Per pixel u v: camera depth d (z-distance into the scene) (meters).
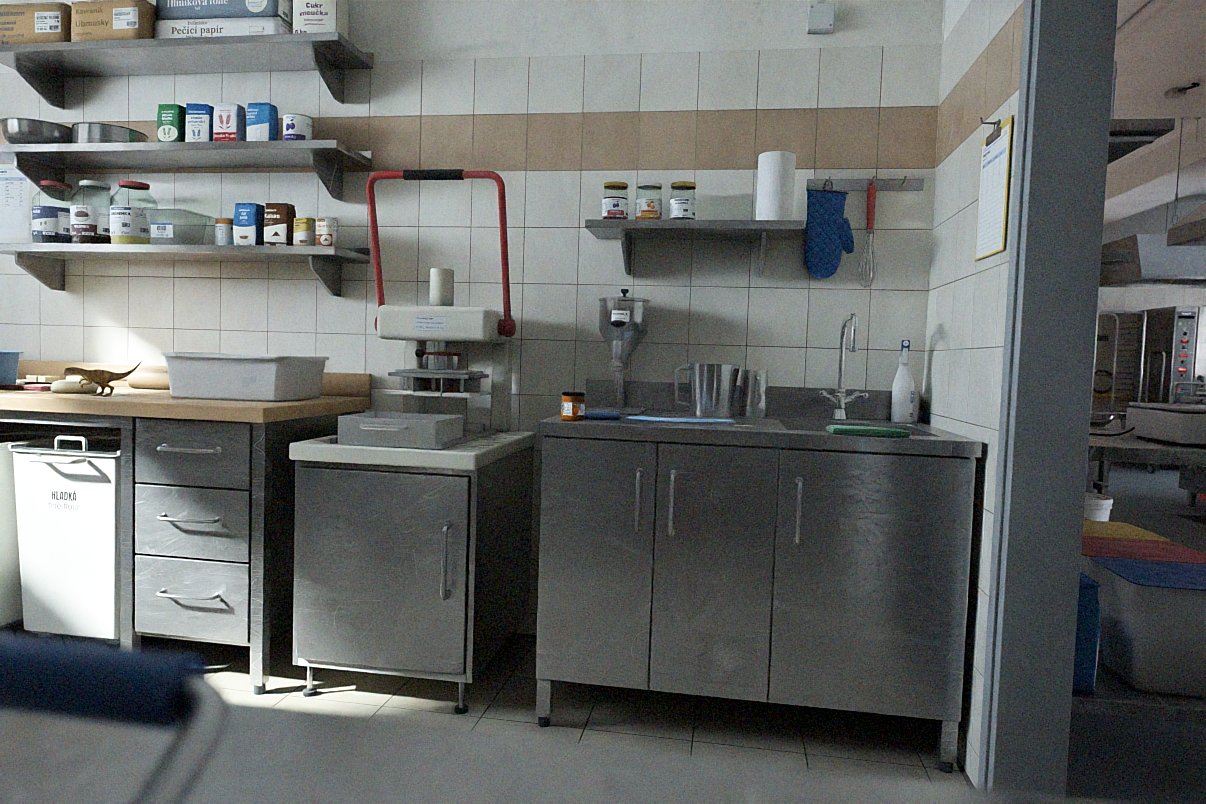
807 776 0.340
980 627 1.975
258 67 2.960
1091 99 1.731
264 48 2.769
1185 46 4.927
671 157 2.770
